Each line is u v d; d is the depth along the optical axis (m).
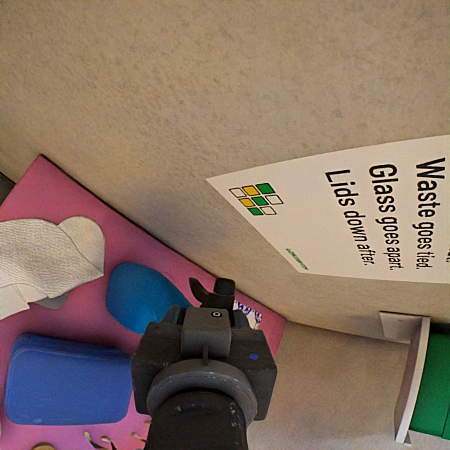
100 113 0.169
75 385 0.259
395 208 0.140
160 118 0.154
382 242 0.182
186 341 0.135
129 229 0.418
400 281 0.234
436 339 0.289
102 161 0.249
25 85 0.159
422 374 0.275
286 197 0.183
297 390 0.732
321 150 0.128
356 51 0.073
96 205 0.371
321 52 0.080
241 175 0.180
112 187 0.311
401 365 0.573
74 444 0.284
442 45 0.053
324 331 0.810
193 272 0.531
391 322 0.393
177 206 0.283
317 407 0.653
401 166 0.110
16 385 0.197
